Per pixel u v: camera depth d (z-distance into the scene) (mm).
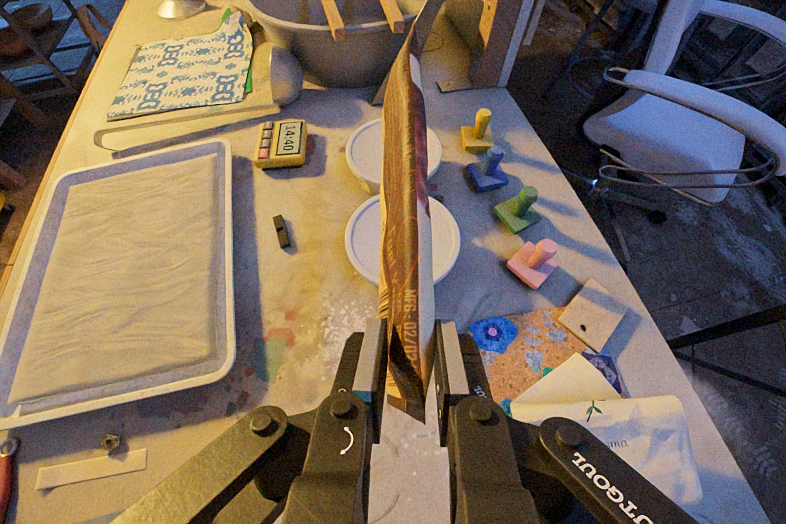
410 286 111
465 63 554
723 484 252
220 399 297
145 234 374
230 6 597
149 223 382
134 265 354
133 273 349
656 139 843
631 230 1288
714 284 1162
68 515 251
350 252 316
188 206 393
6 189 1476
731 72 1360
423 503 255
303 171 434
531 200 337
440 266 308
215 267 350
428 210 124
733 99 613
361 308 339
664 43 657
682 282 1170
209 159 432
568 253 366
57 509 253
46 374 295
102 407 274
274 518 73
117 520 53
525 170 428
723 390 980
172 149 433
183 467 62
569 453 62
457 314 334
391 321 125
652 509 52
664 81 656
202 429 284
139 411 291
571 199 404
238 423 72
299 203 408
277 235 376
